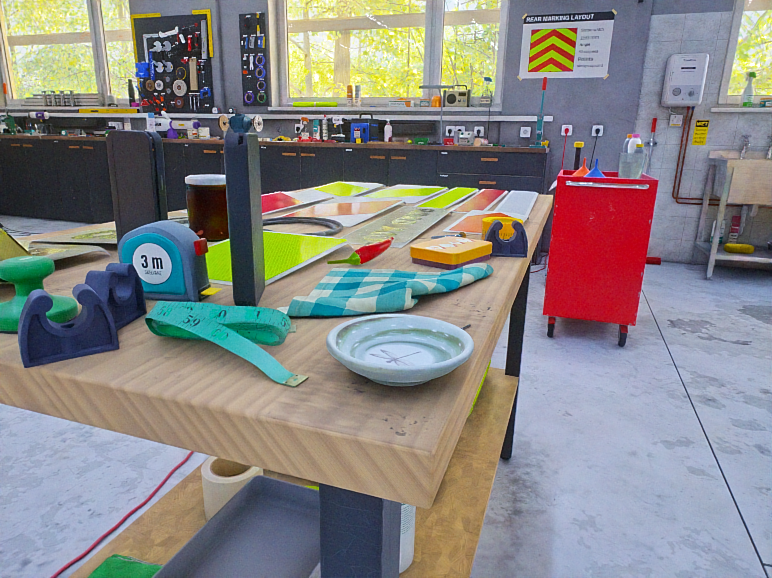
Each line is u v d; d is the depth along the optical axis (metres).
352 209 1.081
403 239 0.793
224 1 5.405
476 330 0.428
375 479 0.275
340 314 0.449
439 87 4.567
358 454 0.275
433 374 0.310
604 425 1.934
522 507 1.492
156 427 0.319
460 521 1.002
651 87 4.367
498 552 1.327
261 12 5.305
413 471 0.266
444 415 0.295
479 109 4.828
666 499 1.538
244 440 0.298
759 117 4.178
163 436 0.319
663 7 4.200
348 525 0.341
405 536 0.859
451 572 0.883
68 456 1.681
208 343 0.389
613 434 1.875
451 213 1.078
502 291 0.540
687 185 4.463
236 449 0.302
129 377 0.333
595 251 2.601
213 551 0.688
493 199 1.317
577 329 2.921
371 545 0.339
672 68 4.119
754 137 4.222
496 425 1.342
